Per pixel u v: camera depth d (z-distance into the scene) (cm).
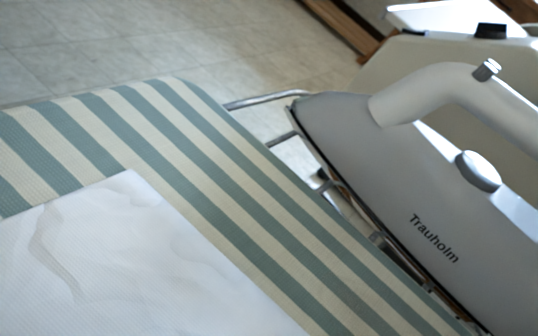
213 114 34.5
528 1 222.7
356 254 32.5
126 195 25.2
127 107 30.2
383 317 29.7
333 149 39.4
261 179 32.5
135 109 30.5
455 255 35.3
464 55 60.1
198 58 205.3
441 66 34.4
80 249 21.8
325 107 39.9
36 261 20.4
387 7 74.8
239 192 30.4
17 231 20.8
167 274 23.3
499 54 58.2
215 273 24.8
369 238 37.5
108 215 23.8
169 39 203.3
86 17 182.7
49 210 22.3
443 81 34.0
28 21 163.8
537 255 34.0
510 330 34.9
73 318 19.6
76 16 179.9
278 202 31.8
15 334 18.1
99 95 29.7
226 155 32.2
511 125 33.1
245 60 226.0
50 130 25.8
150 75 179.6
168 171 28.4
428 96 34.9
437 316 32.6
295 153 196.0
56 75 153.6
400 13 76.3
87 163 25.6
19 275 19.6
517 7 228.0
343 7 339.7
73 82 155.6
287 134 41.2
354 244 33.1
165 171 28.2
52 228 21.8
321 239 31.6
